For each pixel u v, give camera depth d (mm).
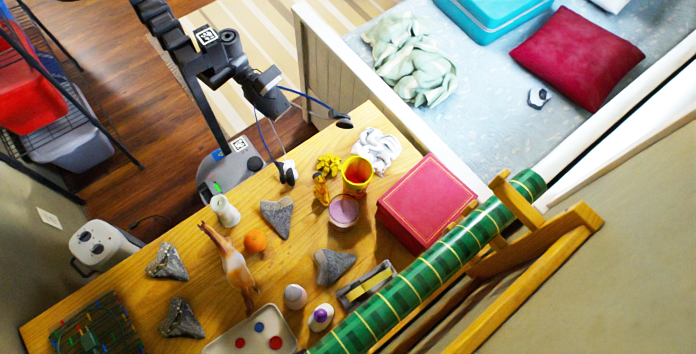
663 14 1773
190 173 1925
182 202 1859
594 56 1493
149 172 1919
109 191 1869
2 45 1171
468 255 536
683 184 333
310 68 1630
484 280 700
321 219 1063
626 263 272
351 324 490
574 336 233
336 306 968
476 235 542
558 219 438
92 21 2324
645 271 239
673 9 1788
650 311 196
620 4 1689
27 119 1419
